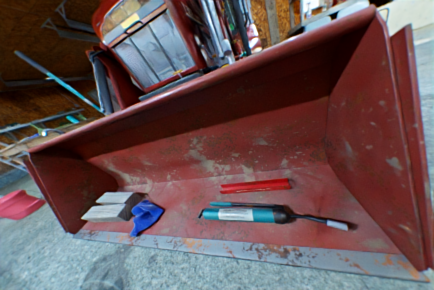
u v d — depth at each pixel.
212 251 0.464
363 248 0.347
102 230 0.742
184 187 0.811
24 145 1.315
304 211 0.471
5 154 1.456
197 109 0.522
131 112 0.438
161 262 0.505
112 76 0.979
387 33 0.215
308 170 0.596
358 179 0.404
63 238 0.824
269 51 0.277
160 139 0.675
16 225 1.207
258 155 0.661
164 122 0.591
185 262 0.477
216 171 0.767
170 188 0.850
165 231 0.597
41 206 1.388
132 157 0.828
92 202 0.906
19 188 2.525
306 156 0.605
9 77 3.337
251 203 0.542
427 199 0.236
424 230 0.256
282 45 0.268
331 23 0.239
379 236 0.356
